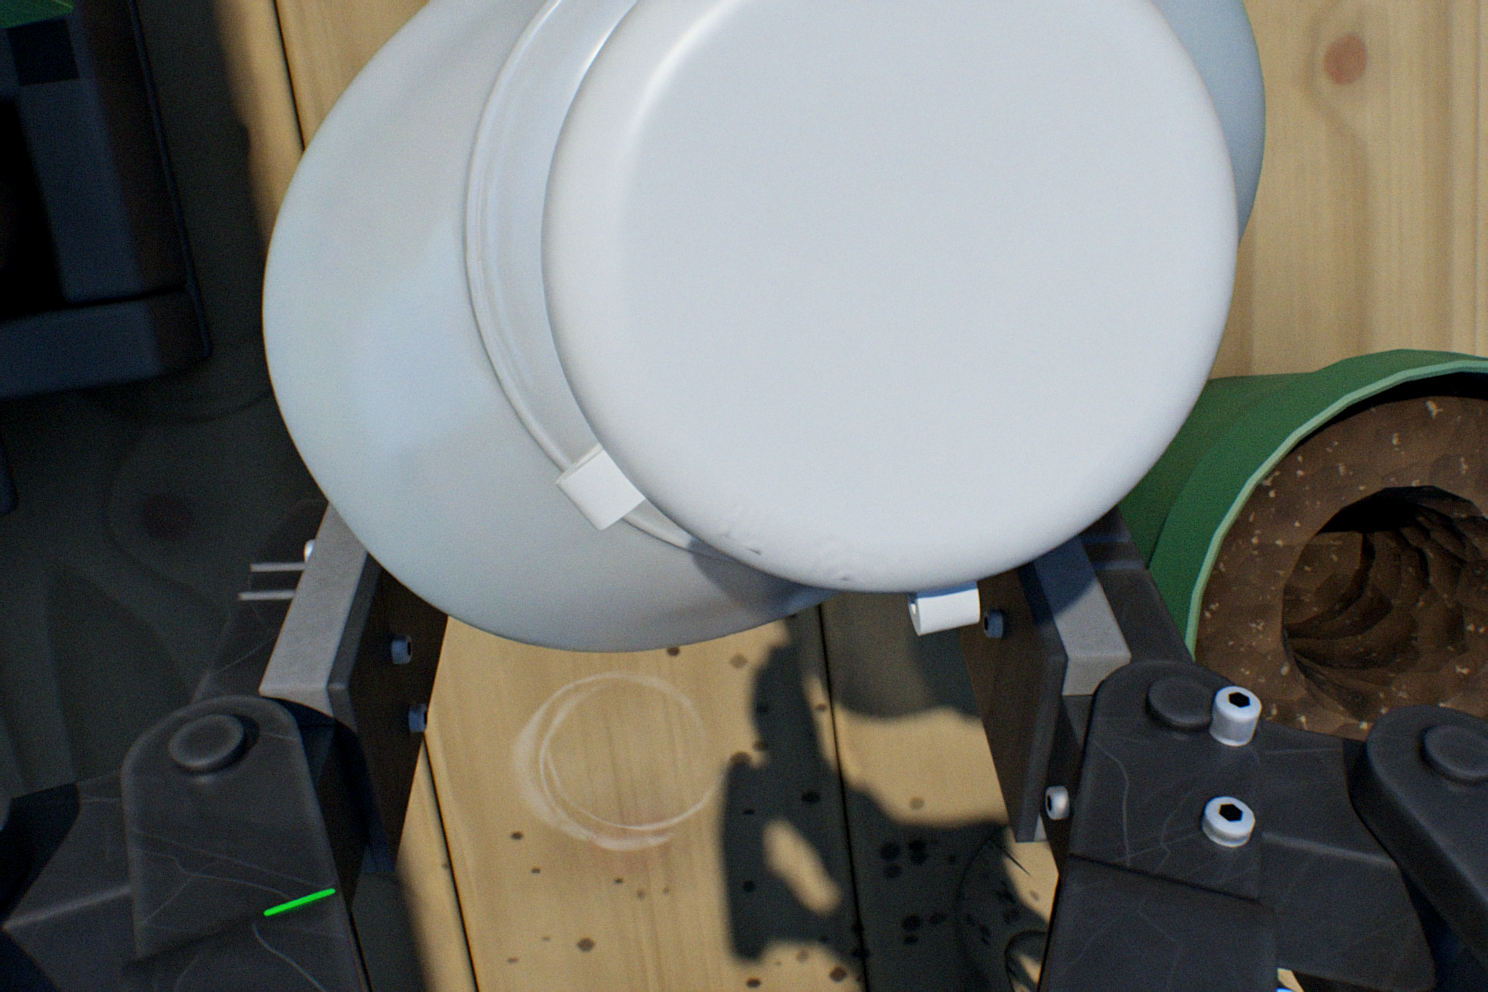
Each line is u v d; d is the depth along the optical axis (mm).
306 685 97
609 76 54
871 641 349
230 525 321
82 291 267
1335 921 93
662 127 54
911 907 368
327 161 92
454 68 86
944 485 59
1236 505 244
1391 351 262
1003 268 57
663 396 56
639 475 58
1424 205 342
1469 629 280
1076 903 74
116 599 321
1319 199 338
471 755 342
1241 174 98
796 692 349
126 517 317
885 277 57
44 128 259
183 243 301
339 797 99
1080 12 55
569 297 56
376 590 106
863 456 58
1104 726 92
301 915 73
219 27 296
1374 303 346
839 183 56
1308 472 260
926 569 60
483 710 339
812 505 58
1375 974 95
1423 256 345
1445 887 83
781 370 57
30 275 297
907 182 56
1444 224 344
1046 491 59
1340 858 89
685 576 92
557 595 95
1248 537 262
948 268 57
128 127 274
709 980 365
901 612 348
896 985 373
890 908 367
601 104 54
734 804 354
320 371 92
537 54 78
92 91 260
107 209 264
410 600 119
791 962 367
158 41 295
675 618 99
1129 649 106
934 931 371
